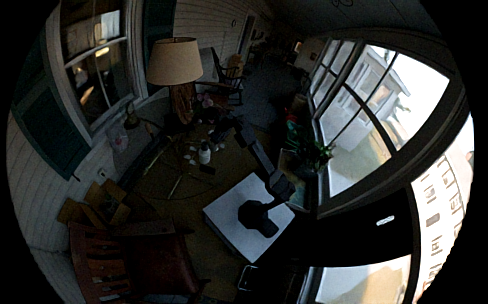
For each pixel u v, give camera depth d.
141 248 0.640
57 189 0.336
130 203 1.142
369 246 0.358
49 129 0.233
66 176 0.436
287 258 0.835
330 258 0.531
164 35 0.955
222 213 0.789
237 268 1.031
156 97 1.468
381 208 0.423
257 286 0.918
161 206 1.254
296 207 1.100
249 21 3.092
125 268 0.476
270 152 2.120
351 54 1.048
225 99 1.913
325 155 1.182
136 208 1.137
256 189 0.948
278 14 4.223
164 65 0.521
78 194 0.602
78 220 0.538
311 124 2.048
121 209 0.911
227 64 3.212
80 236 0.274
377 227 0.384
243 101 2.888
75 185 0.568
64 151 0.409
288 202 1.085
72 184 0.532
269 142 2.255
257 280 0.967
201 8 1.128
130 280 0.428
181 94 0.980
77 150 0.554
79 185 0.617
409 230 0.180
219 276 0.939
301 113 2.661
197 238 1.155
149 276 0.518
